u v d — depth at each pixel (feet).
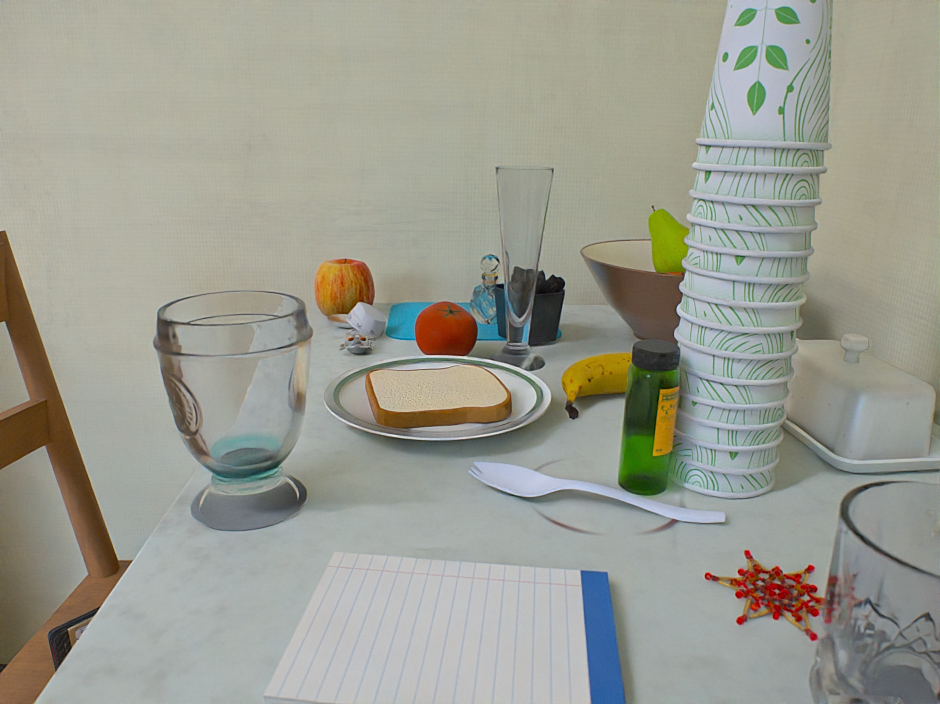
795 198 1.332
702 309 1.455
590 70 3.045
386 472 1.606
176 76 2.977
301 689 0.944
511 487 1.531
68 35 2.906
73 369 3.362
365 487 1.538
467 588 1.167
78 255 3.194
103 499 3.585
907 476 1.632
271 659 1.034
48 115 3.001
